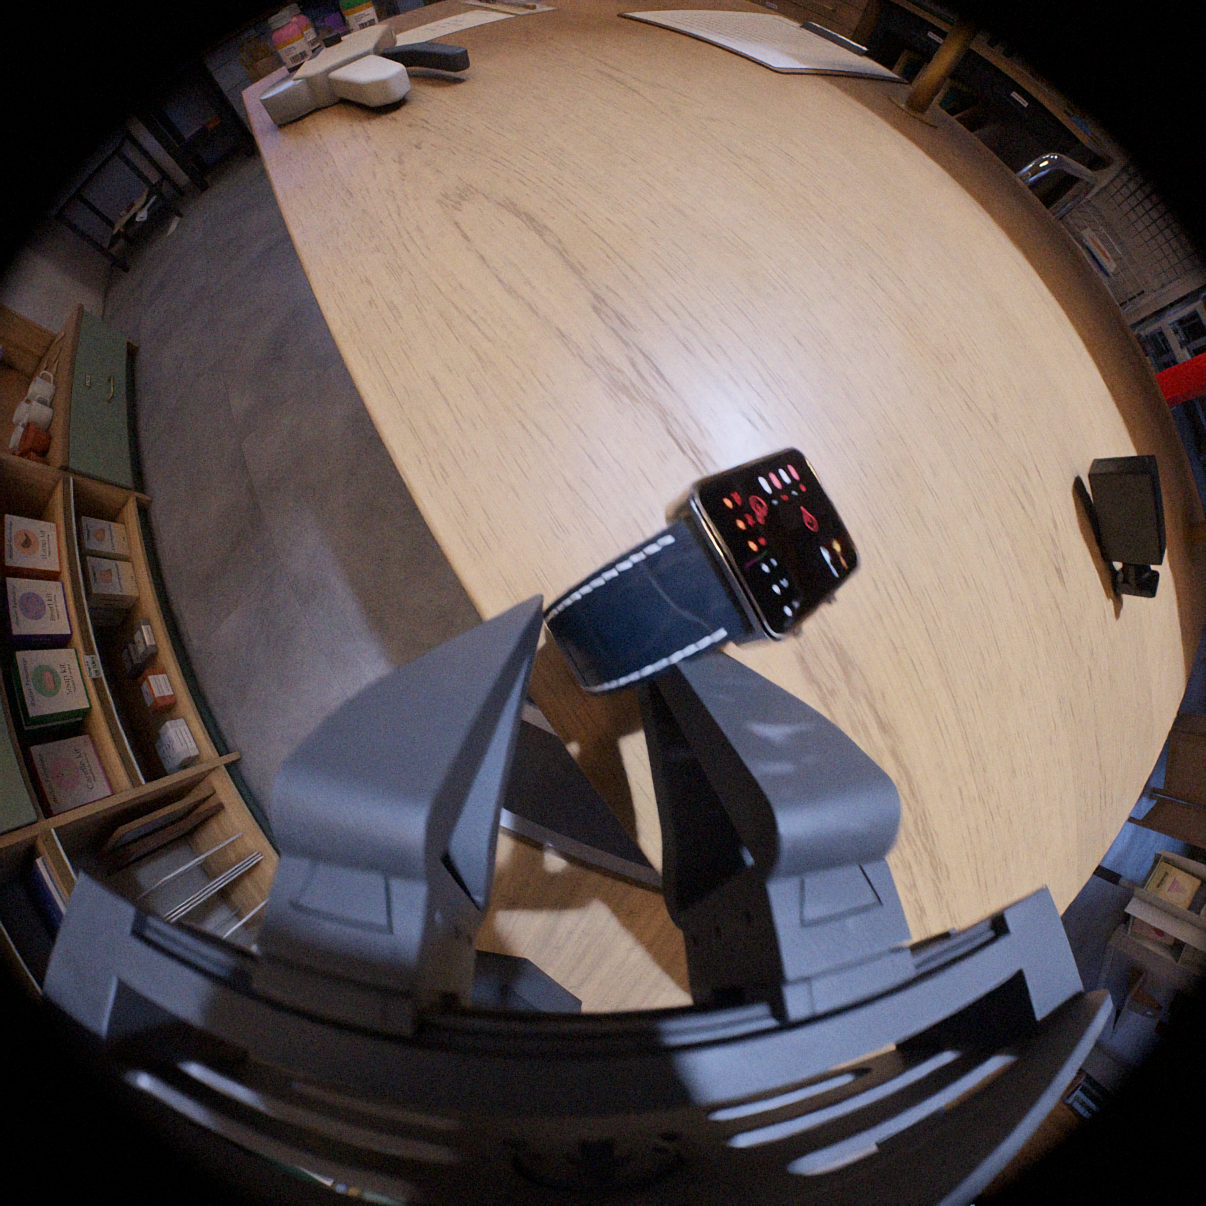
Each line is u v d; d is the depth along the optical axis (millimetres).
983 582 145
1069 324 156
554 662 138
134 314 874
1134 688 152
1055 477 150
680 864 71
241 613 901
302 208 135
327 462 917
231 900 784
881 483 144
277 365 912
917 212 151
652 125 144
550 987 311
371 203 137
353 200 137
